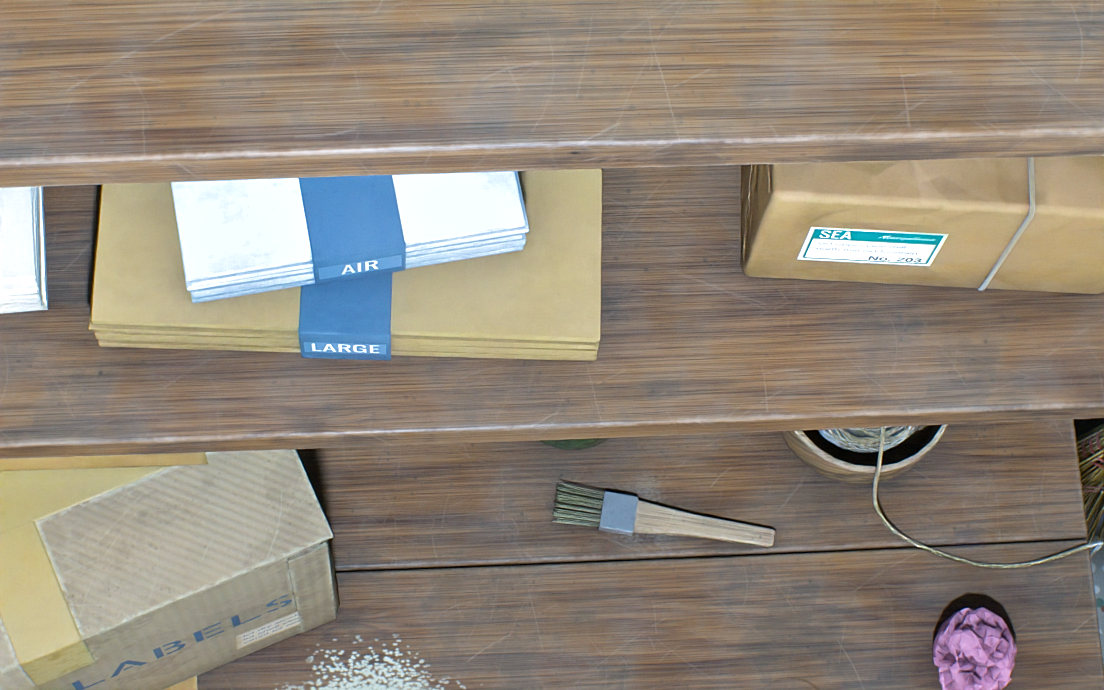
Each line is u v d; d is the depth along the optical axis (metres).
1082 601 1.558
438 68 0.760
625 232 1.089
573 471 1.569
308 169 0.760
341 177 1.019
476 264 1.042
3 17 0.758
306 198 1.015
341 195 1.016
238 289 1.025
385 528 1.549
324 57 0.759
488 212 1.018
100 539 1.312
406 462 1.565
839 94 0.765
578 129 0.755
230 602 1.362
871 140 0.762
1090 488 2.056
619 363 1.068
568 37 0.766
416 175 1.022
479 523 1.554
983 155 0.779
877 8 0.776
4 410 1.045
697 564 1.553
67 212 1.077
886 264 1.060
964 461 1.586
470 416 1.056
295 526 1.321
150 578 1.306
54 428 1.044
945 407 1.070
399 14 0.765
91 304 1.036
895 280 1.080
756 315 1.079
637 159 0.767
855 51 0.770
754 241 1.047
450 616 1.532
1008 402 1.072
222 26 0.761
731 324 1.077
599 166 0.771
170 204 1.044
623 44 0.766
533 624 1.534
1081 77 0.772
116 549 1.310
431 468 1.564
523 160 0.763
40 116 0.747
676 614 1.541
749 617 1.543
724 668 1.531
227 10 0.763
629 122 0.757
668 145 0.758
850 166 0.997
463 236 1.018
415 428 1.053
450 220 1.016
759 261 1.062
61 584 1.302
